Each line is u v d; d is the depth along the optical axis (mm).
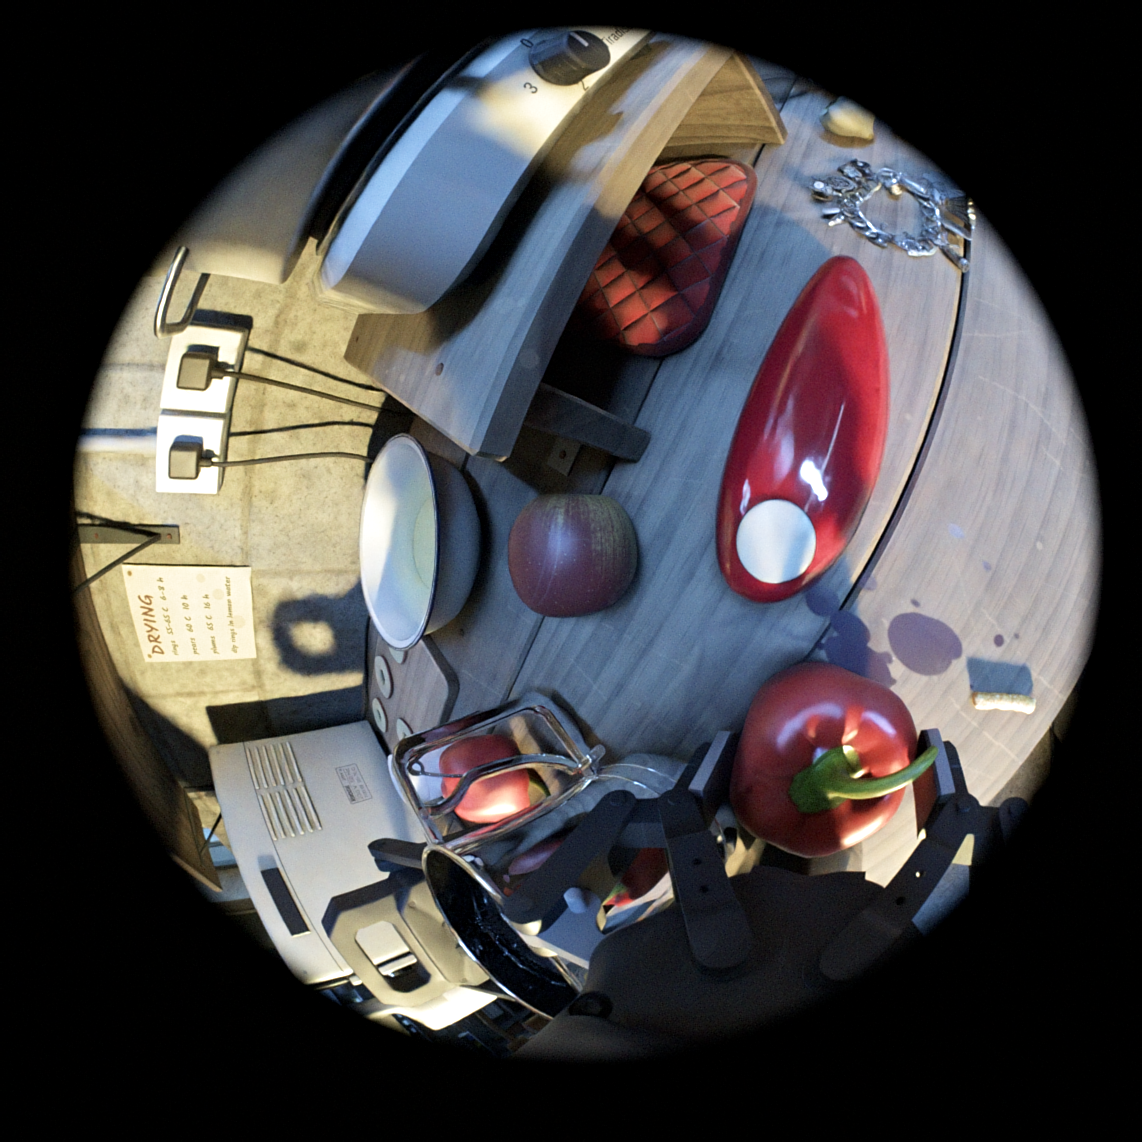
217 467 250
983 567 100
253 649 398
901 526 130
